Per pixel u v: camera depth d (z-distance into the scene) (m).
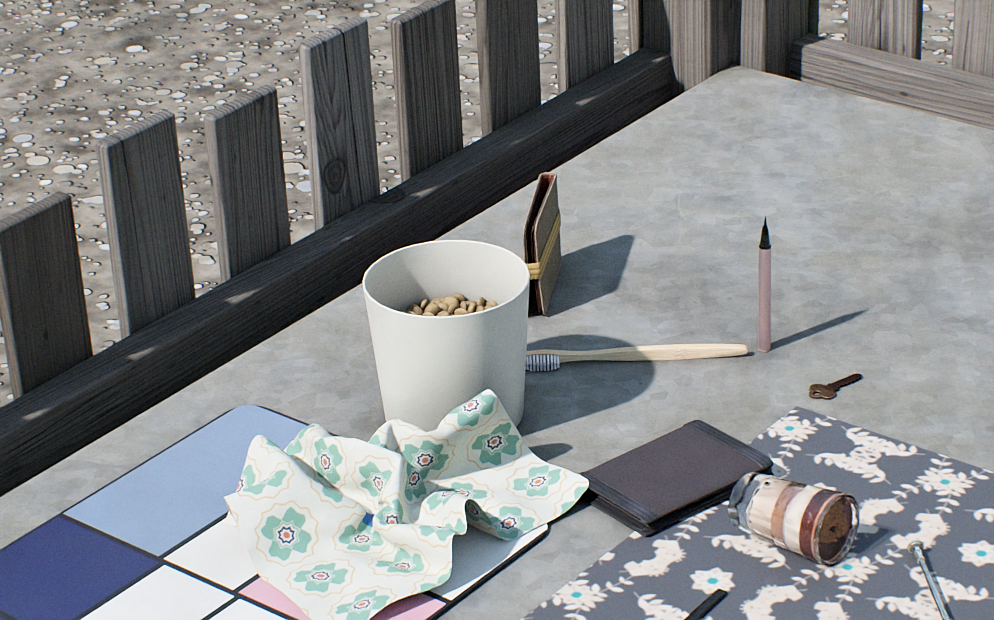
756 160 2.500
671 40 2.698
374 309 2.010
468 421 1.972
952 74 2.629
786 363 2.153
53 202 2.110
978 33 2.611
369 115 2.400
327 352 2.203
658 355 2.162
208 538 1.951
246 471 1.978
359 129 2.394
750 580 1.874
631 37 2.729
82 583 1.905
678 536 1.928
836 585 1.864
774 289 2.268
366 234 2.382
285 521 1.922
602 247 2.353
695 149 2.528
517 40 2.551
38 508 2.004
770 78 2.672
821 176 2.463
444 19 2.449
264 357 2.200
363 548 1.925
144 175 2.182
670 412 2.091
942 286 2.259
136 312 2.222
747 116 2.591
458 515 1.889
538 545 1.930
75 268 2.148
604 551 1.919
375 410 2.114
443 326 1.982
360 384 2.152
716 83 2.667
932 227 2.360
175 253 2.241
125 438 2.092
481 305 2.090
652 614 1.842
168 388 2.223
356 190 2.416
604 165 2.505
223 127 2.244
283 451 1.966
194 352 2.237
